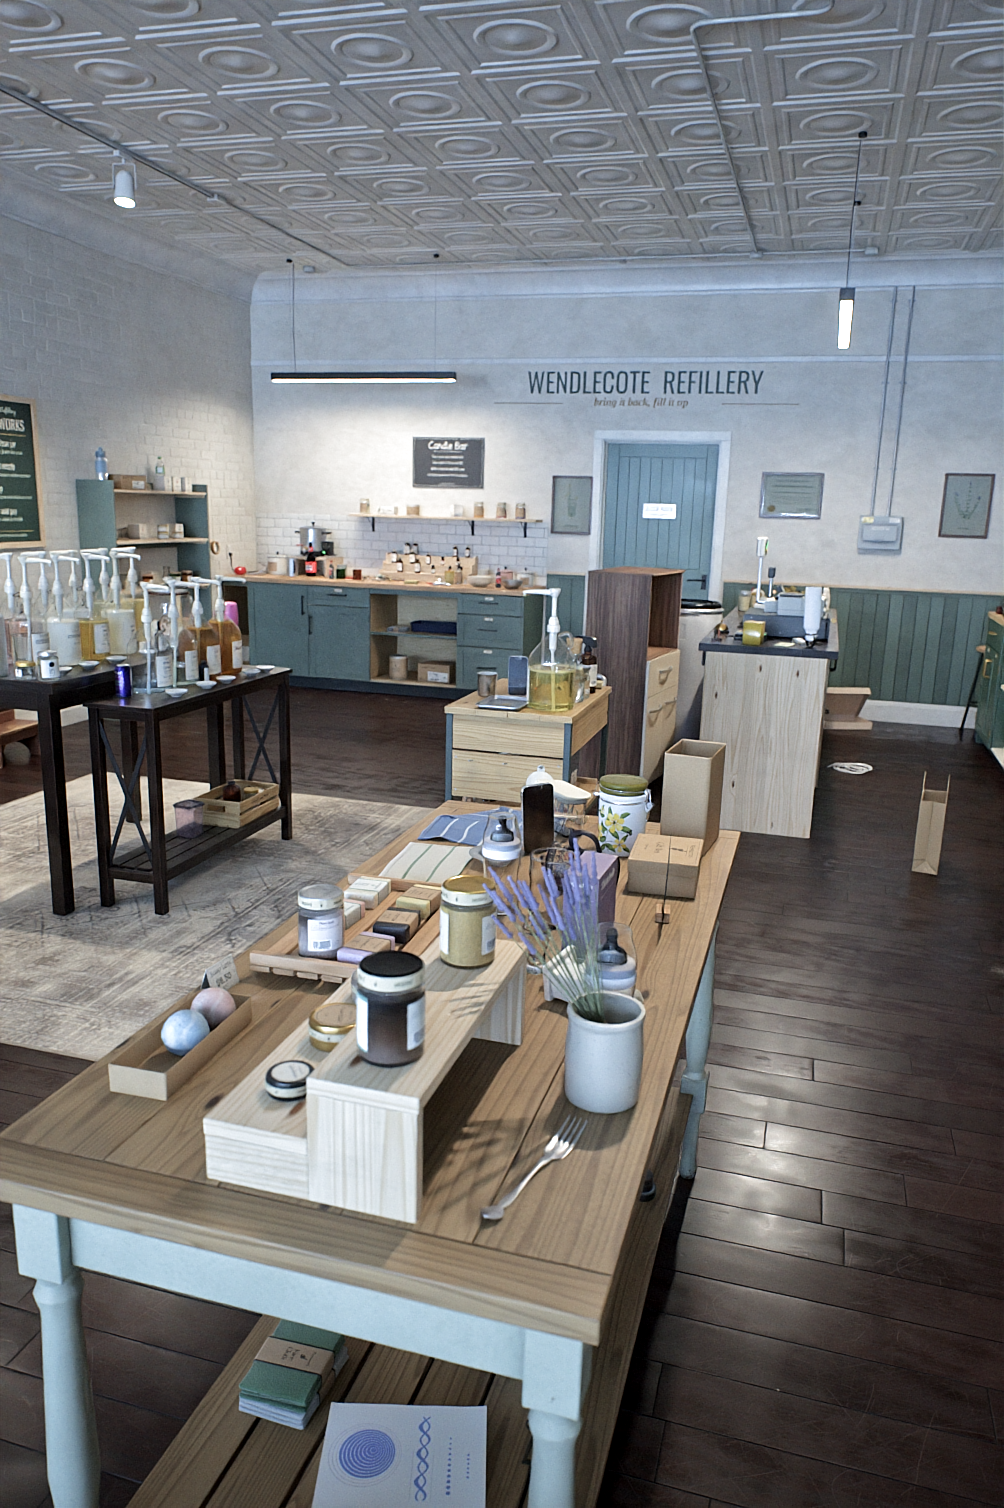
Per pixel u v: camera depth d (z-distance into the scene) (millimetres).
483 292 8336
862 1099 2890
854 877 4660
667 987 1606
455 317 8475
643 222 6703
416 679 8780
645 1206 2059
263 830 5051
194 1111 1245
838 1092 2922
